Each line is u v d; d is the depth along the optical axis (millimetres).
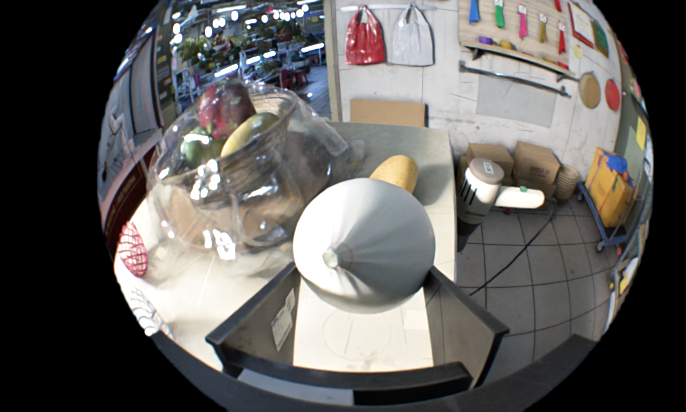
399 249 81
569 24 831
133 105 920
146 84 796
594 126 1197
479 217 451
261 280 249
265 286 69
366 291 75
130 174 1113
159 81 1309
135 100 884
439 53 1322
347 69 1511
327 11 1283
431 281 93
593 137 1250
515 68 1229
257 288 239
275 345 58
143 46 567
